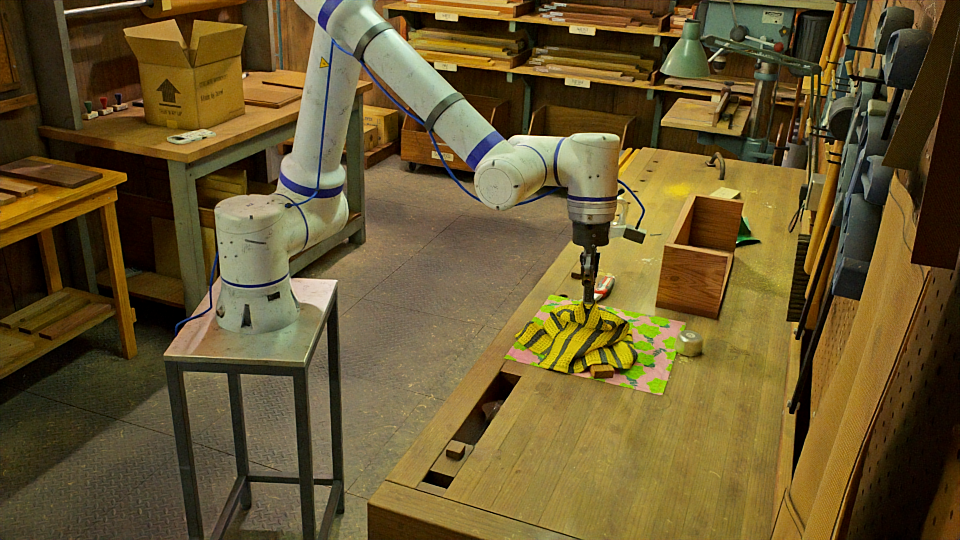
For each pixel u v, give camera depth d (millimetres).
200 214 3360
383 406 3040
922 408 596
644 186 2715
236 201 1913
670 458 1406
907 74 769
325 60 1811
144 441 2796
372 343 3453
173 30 3325
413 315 3693
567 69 4908
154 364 3237
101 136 3046
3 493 2535
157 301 3347
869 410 542
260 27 4109
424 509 1266
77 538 2377
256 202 1912
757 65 3216
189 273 3159
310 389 3122
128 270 3530
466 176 5499
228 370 1842
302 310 2041
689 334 1734
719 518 1275
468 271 4140
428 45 5259
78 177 2872
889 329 518
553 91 5412
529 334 1739
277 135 3467
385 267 4143
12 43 2959
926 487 539
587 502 1296
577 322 1736
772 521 1249
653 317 1871
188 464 1954
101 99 3290
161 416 2928
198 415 2943
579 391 1583
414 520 1252
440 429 1454
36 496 2529
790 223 2425
